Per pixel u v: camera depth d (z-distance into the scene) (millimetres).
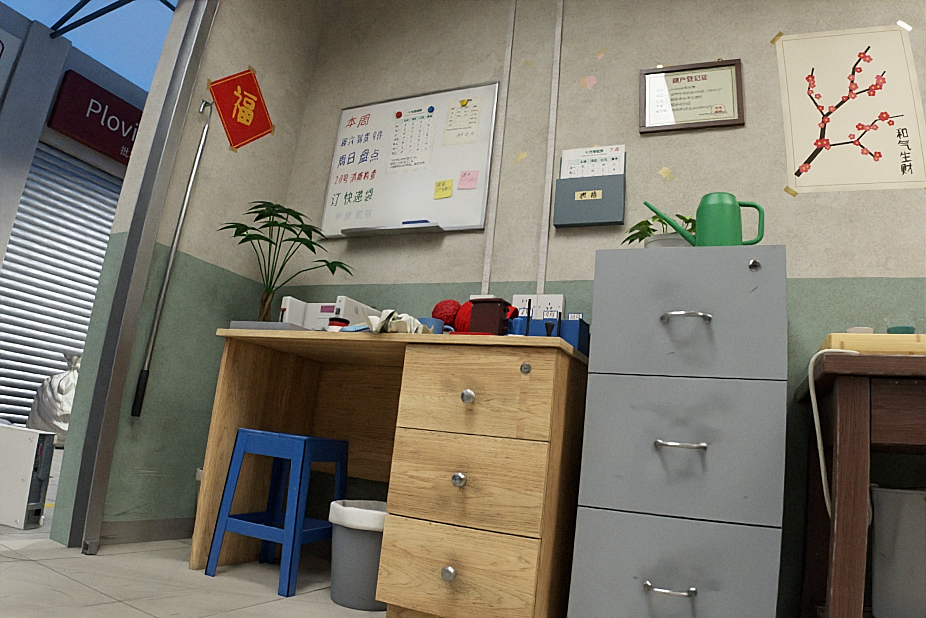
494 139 2245
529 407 1385
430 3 2564
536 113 2193
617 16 2144
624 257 1463
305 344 1832
